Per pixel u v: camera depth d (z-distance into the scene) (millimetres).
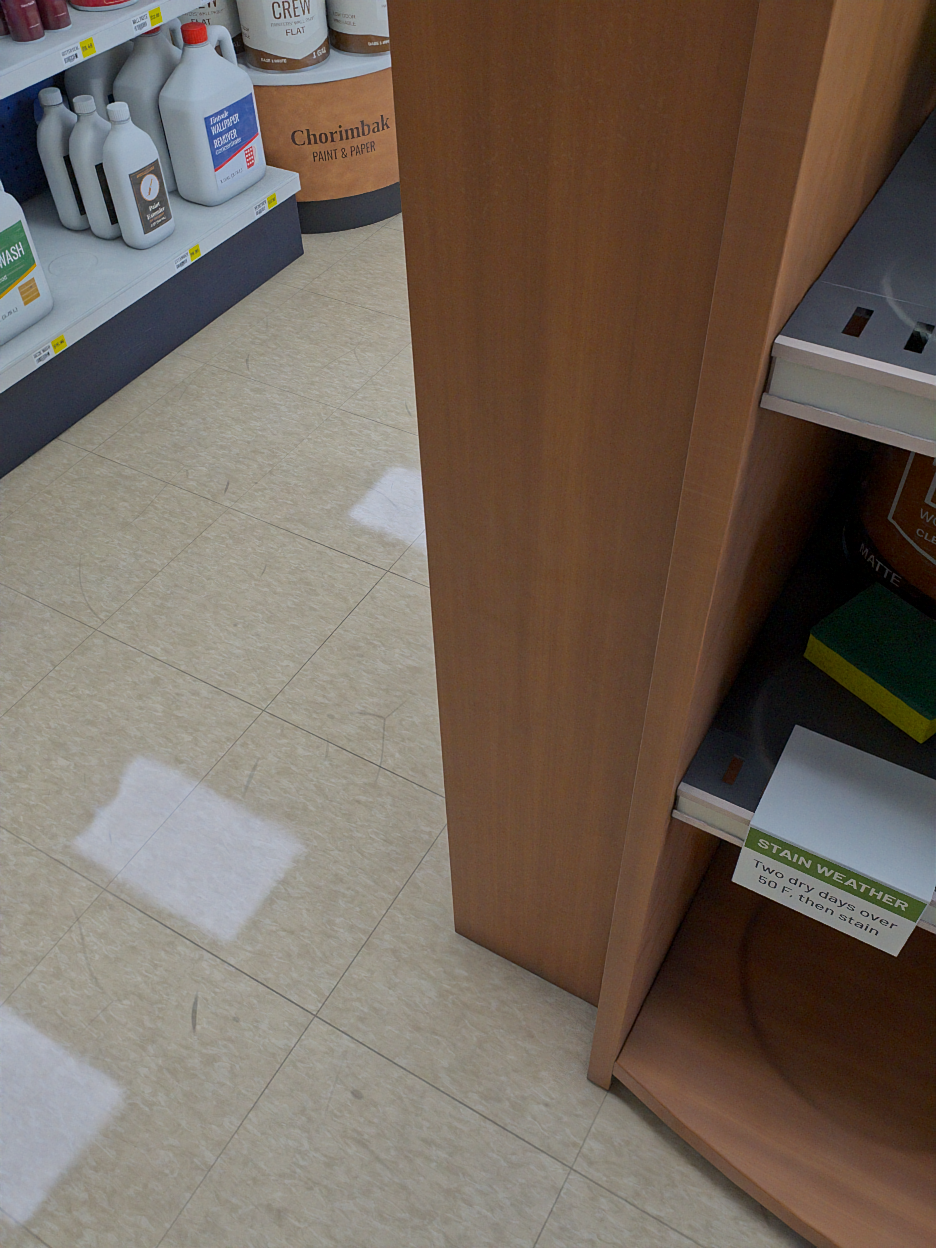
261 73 2050
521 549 695
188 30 1847
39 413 1773
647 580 654
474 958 1160
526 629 749
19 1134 1046
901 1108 955
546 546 681
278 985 1144
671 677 586
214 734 1380
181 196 2051
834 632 714
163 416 1862
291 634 1497
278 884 1228
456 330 600
